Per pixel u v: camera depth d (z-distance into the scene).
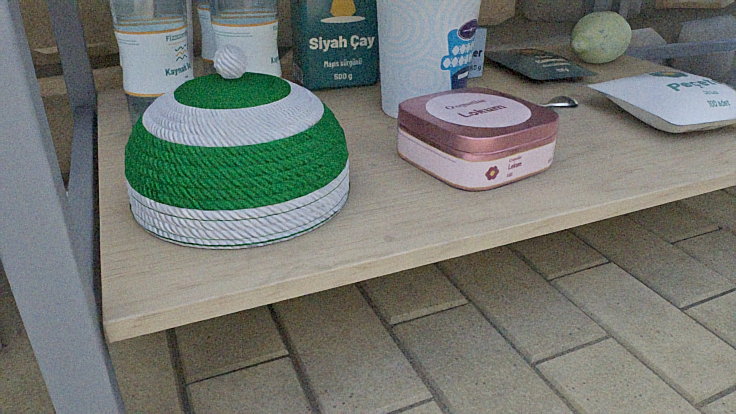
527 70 0.702
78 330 0.275
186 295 0.318
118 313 0.303
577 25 0.784
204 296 0.317
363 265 0.352
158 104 0.378
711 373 0.507
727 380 0.499
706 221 0.755
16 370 0.496
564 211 0.412
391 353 0.526
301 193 0.362
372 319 0.569
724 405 0.472
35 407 0.460
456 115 0.458
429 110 0.468
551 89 0.685
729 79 1.065
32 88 0.229
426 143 0.454
